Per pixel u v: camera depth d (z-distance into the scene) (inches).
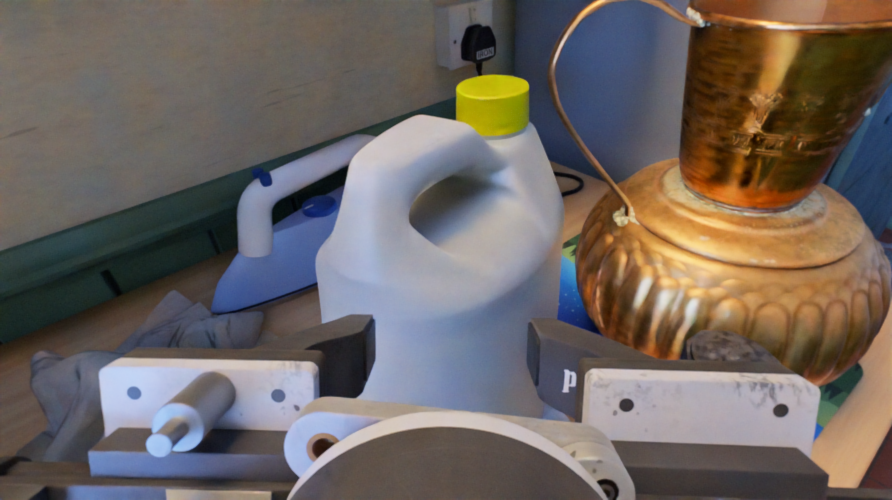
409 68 27.91
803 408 3.64
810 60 10.59
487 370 9.32
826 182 22.44
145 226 21.63
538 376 5.98
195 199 22.82
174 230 22.22
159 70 20.15
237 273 20.36
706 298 13.00
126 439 3.69
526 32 29.65
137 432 3.78
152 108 20.56
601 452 2.88
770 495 3.42
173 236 22.82
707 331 8.85
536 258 9.51
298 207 27.12
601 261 15.49
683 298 13.32
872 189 27.48
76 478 3.58
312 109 25.15
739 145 12.43
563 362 5.60
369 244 7.74
